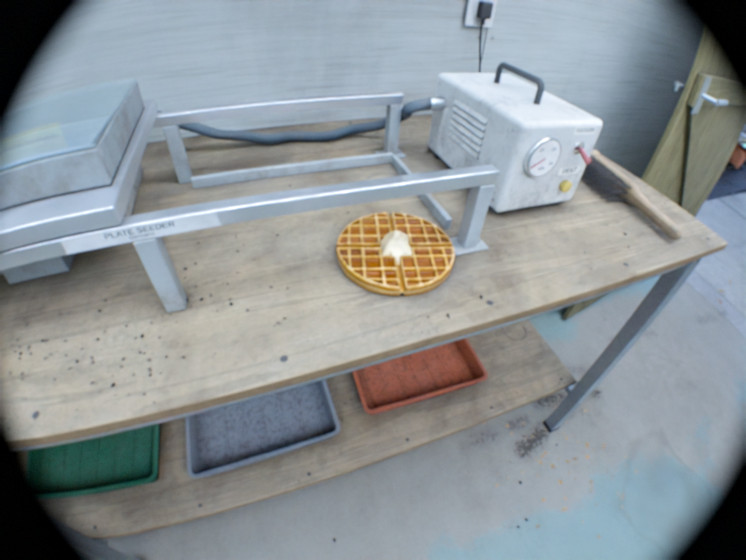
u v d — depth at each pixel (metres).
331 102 0.654
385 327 0.433
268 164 0.719
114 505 0.749
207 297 0.450
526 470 1.111
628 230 0.627
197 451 0.858
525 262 0.539
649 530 0.959
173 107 0.758
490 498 1.046
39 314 0.407
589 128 0.550
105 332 0.398
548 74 1.043
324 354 0.400
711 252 0.617
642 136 1.386
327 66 0.824
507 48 0.943
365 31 0.799
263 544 0.920
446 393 1.034
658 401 1.305
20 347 0.369
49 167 0.311
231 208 0.372
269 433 0.921
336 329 0.426
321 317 0.438
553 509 1.022
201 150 0.755
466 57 0.924
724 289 1.829
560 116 0.543
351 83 0.870
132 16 0.612
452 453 1.145
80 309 0.420
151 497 0.777
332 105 0.658
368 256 0.501
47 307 0.417
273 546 0.919
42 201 0.325
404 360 1.112
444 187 0.456
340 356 0.399
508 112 0.535
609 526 0.979
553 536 0.965
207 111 0.586
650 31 1.047
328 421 0.955
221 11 0.671
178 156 0.614
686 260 0.585
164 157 0.726
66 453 0.814
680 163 1.186
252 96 0.808
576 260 0.551
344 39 0.796
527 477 1.094
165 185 0.643
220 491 0.808
